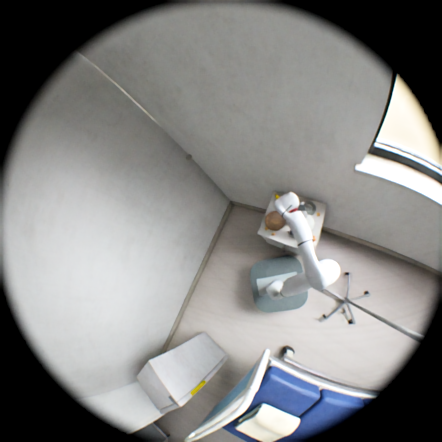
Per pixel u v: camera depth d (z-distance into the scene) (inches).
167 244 43.16
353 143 11.87
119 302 31.52
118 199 26.16
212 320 53.91
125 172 25.50
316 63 5.87
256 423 9.71
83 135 14.81
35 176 9.25
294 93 10.64
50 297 13.64
